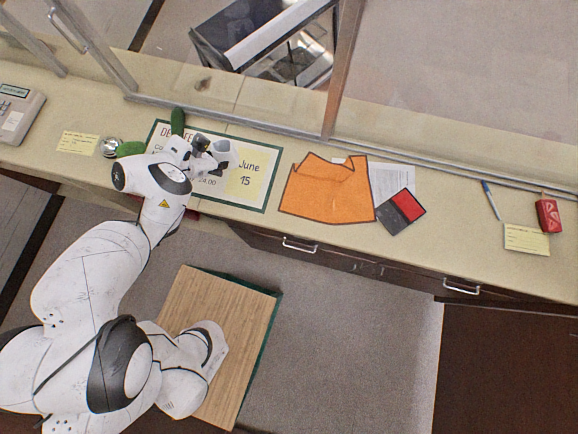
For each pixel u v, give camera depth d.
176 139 0.734
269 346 1.695
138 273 0.472
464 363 1.340
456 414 1.309
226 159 0.921
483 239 0.915
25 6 1.461
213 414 0.938
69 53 1.131
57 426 0.387
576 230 0.922
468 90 2.194
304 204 0.949
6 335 0.380
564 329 0.904
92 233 0.442
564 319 0.912
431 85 2.208
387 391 1.626
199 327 0.920
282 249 1.426
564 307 0.915
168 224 0.690
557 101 2.163
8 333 0.384
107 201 1.830
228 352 0.990
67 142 1.019
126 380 0.363
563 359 0.884
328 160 0.995
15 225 1.680
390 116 1.044
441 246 0.909
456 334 1.456
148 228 0.662
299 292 1.781
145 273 1.817
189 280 1.059
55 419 0.388
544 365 0.941
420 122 1.036
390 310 1.748
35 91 1.021
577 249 0.904
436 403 1.482
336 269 1.700
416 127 1.030
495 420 1.083
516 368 1.047
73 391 0.344
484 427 1.128
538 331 0.994
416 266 0.943
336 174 0.953
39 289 0.362
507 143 1.011
